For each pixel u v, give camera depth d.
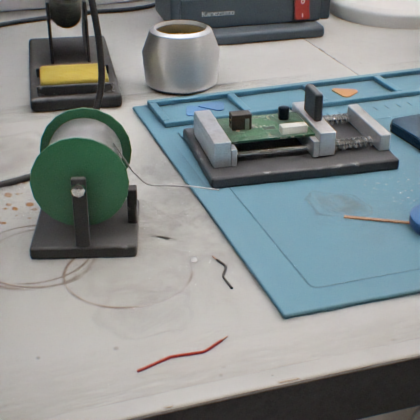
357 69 0.790
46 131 0.513
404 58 0.817
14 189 0.574
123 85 0.754
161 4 0.887
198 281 0.473
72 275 0.479
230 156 0.575
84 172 0.478
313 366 0.408
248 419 0.397
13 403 0.386
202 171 0.591
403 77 0.761
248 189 0.567
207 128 0.591
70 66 0.726
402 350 0.419
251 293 0.462
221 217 0.532
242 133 0.593
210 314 0.445
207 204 0.548
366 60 0.813
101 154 0.473
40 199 0.484
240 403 0.391
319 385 0.402
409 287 0.462
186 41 0.712
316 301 0.450
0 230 0.525
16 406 0.384
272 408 0.399
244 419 0.396
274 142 0.615
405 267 0.480
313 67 0.796
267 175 0.571
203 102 0.709
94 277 0.477
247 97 0.719
